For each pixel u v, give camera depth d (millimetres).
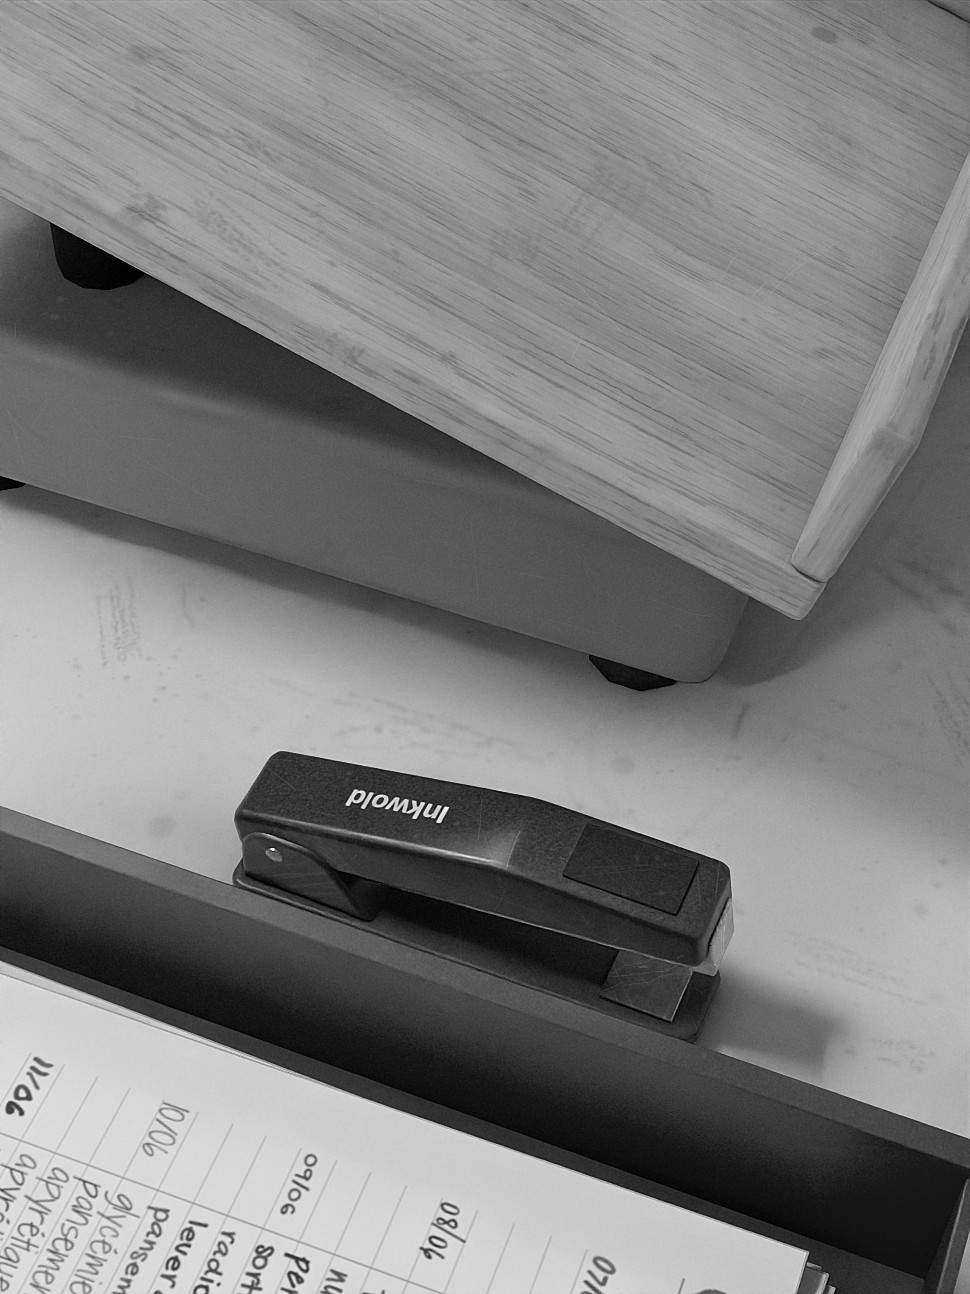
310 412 648
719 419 588
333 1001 562
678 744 670
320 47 640
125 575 714
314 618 702
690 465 572
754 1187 549
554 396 572
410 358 564
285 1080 563
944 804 656
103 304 680
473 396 562
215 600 707
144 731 670
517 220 617
